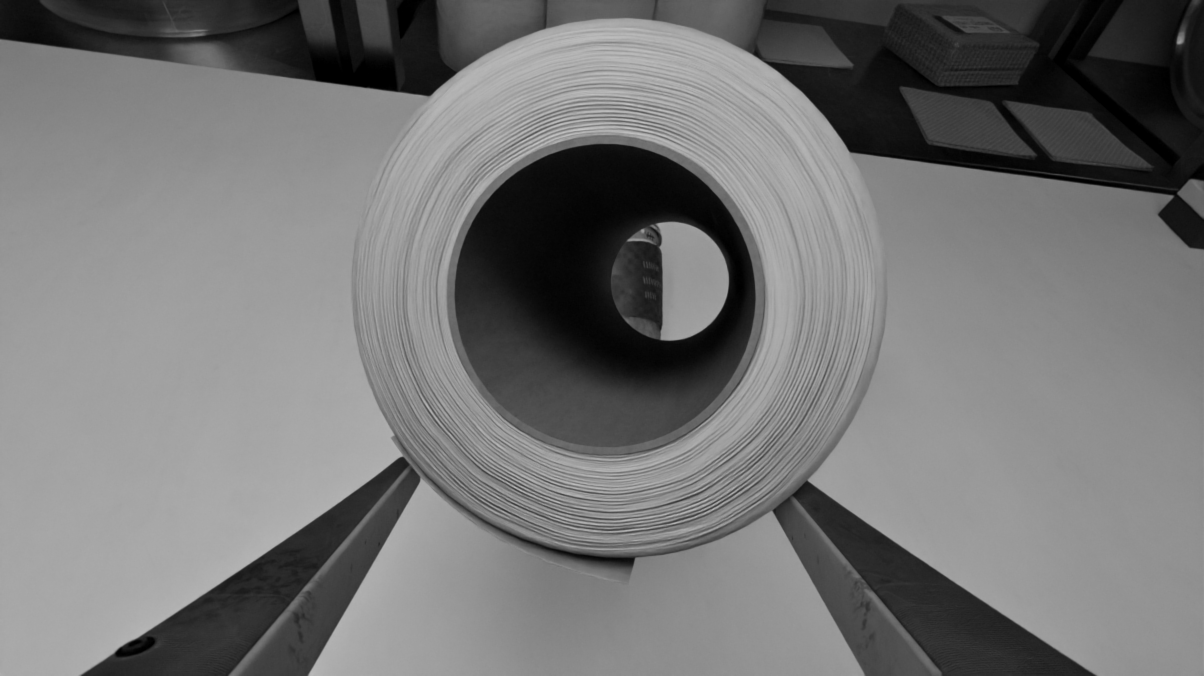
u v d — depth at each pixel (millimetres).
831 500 117
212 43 839
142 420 413
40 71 683
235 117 671
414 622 350
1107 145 988
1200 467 507
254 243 541
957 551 425
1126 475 491
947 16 1099
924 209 726
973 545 430
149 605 338
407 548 378
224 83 715
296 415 430
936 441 489
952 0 1243
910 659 74
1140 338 613
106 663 69
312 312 496
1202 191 736
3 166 568
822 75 1036
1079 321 619
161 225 542
